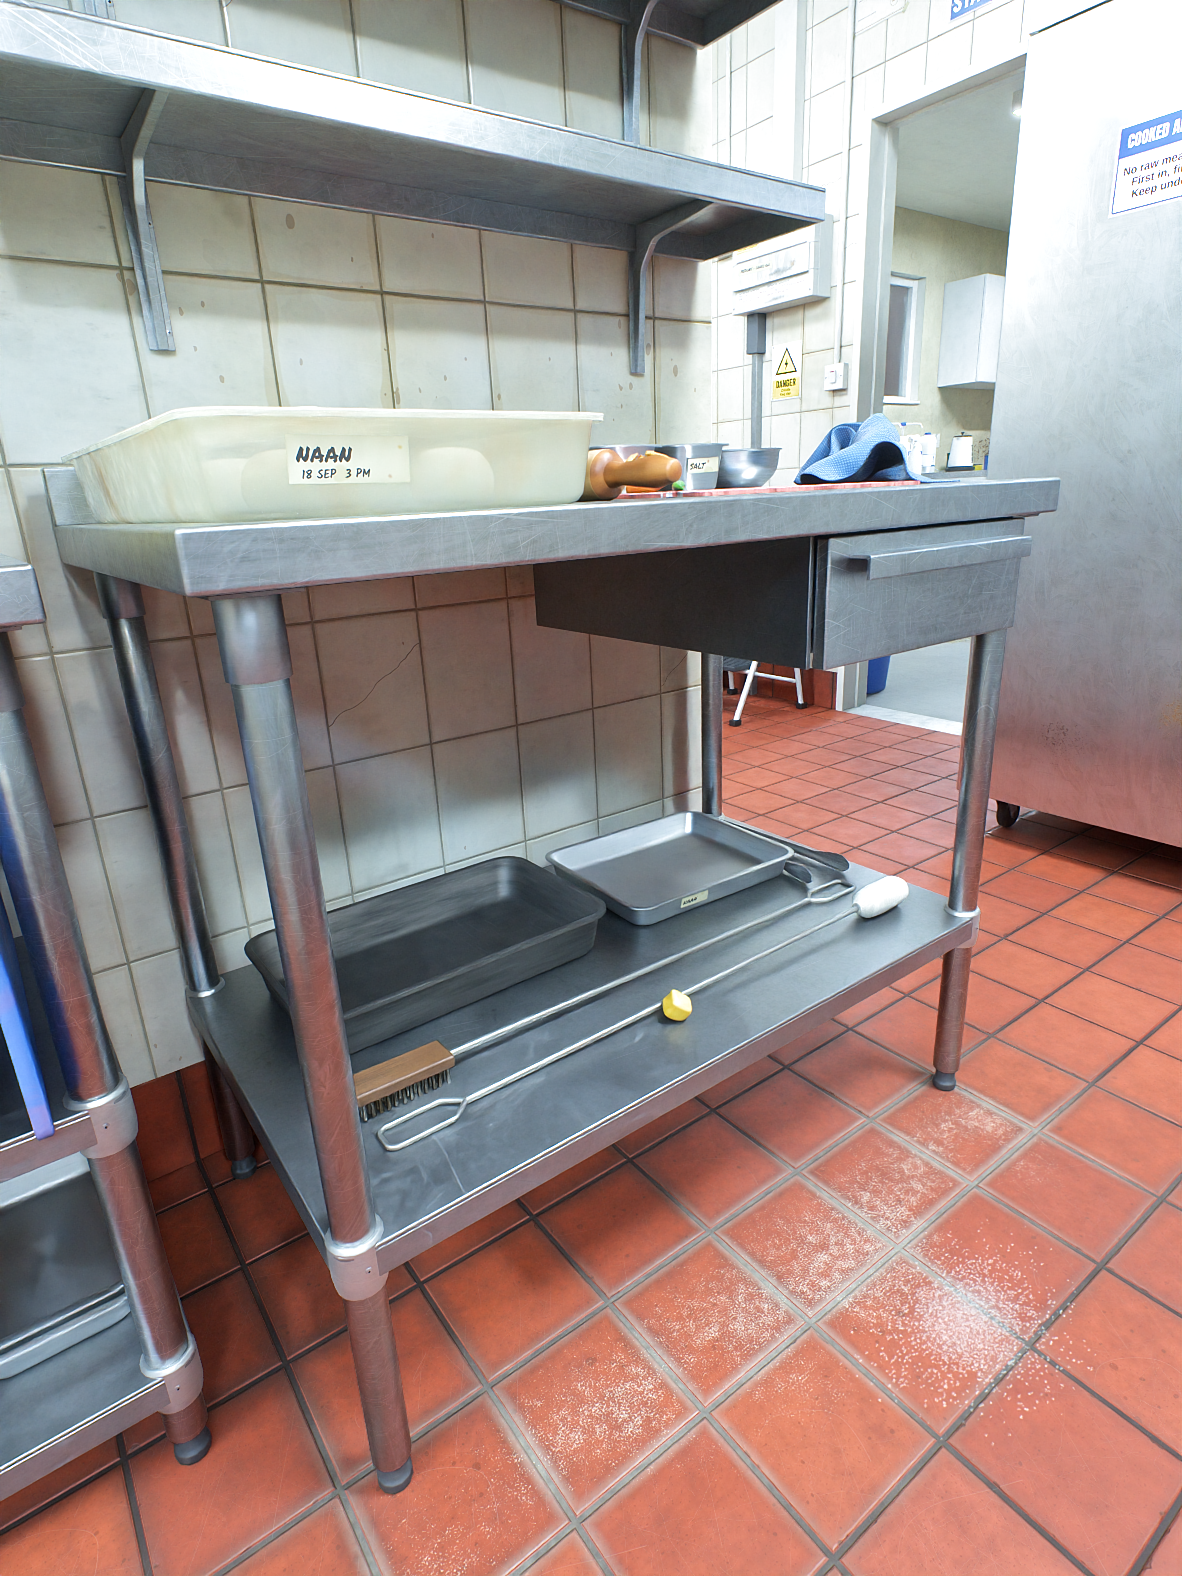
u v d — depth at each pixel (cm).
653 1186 116.7
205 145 94.1
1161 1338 93.1
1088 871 201.8
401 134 85.4
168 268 97.9
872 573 84.9
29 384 92.9
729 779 277.6
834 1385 89.8
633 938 120.1
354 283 109.9
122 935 111.8
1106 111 164.4
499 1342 96.1
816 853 141.3
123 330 96.7
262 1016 105.9
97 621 101.8
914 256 544.9
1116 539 179.7
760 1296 100.1
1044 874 201.3
